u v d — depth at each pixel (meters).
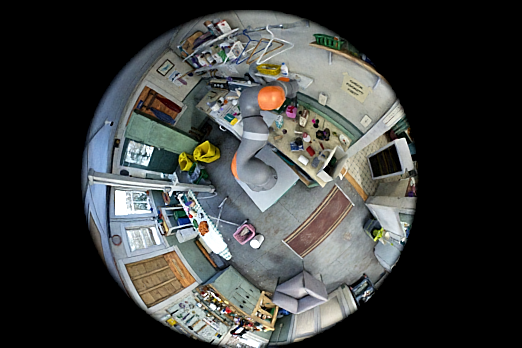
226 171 2.243
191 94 1.799
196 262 1.829
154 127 1.420
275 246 1.683
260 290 1.595
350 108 0.437
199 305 0.811
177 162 2.967
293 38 0.208
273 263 1.634
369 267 0.645
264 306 1.307
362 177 1.171
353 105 0.389
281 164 0.934
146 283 0.559
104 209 0.575
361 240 0.986
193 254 1.975
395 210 0.351
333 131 0.760
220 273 1.665
